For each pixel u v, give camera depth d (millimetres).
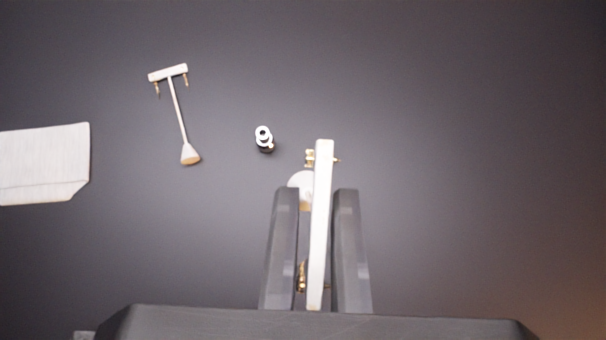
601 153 605
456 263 576
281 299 113
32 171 599
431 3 655
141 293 571
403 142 610
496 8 652
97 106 624
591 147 607
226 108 622
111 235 587
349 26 647
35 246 584
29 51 643
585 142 609
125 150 611
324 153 139
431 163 604
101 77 634
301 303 567
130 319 96
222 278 574
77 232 588
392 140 611
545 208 590
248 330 94
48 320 564
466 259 577
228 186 599
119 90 629
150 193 598
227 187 599
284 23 649
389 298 568
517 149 607
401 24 648
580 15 650
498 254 578
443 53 638
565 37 642
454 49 639
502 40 642
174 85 630
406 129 614
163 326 95
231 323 96
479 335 94
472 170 602
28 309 567
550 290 568
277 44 642
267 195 596
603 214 588
